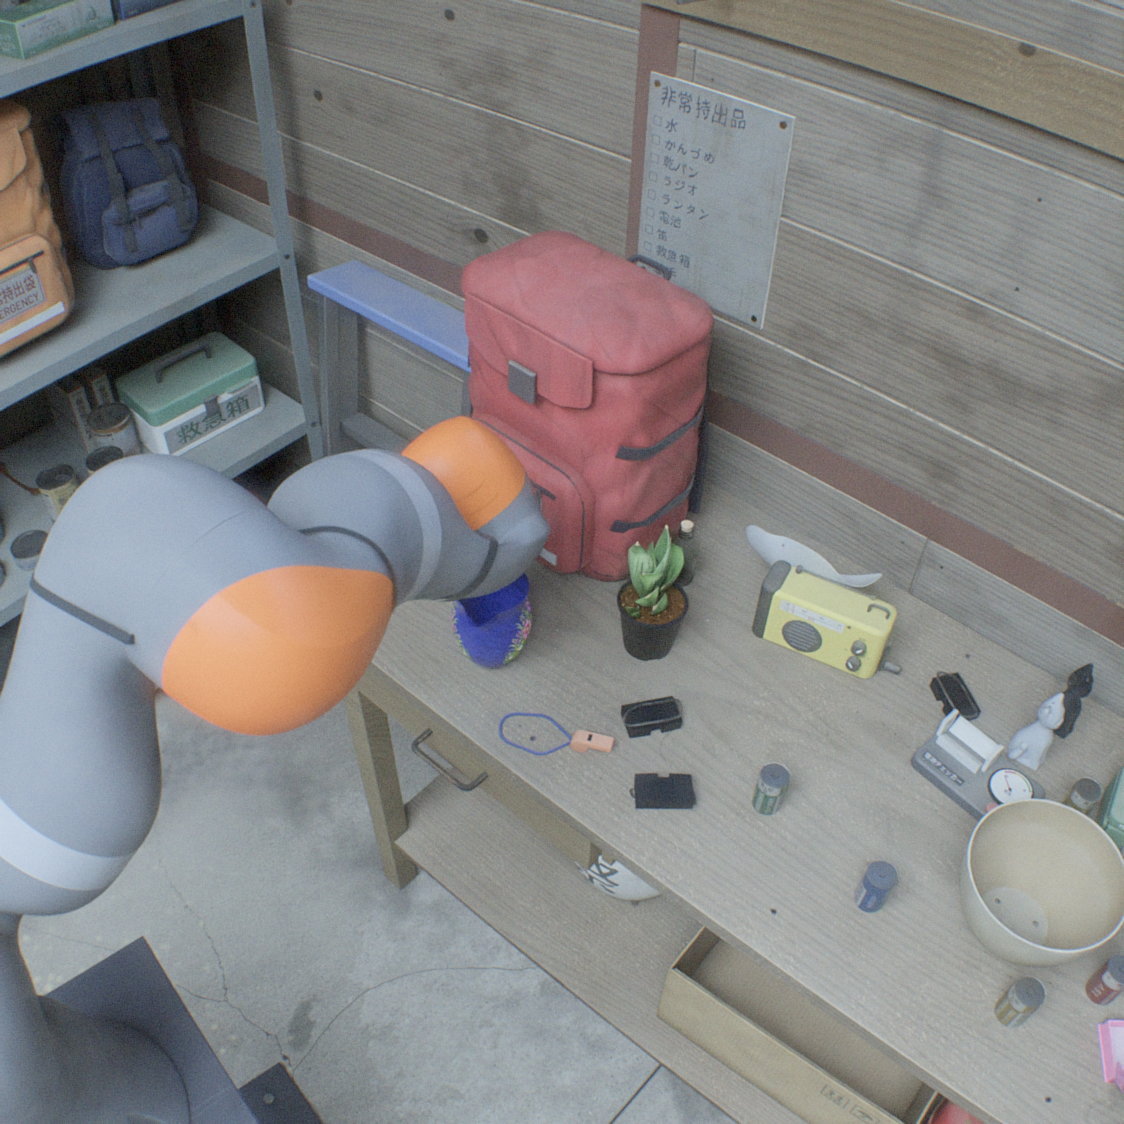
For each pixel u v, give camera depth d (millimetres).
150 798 682
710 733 1264
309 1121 1623
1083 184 977
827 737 1262
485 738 1250
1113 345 1050
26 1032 697
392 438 2027
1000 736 1266
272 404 2196
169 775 2113
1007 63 937
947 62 979
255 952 1849
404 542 790
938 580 1401
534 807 1266
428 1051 1734
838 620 1281
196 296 1778
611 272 1252
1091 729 1275
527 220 1553
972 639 1380
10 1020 683
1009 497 1249
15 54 1341
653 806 1174
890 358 1260
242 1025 1747
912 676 1333
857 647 1277
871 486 1389
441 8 1419
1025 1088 952
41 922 1857
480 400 1367
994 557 1310
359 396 2168
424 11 1444
